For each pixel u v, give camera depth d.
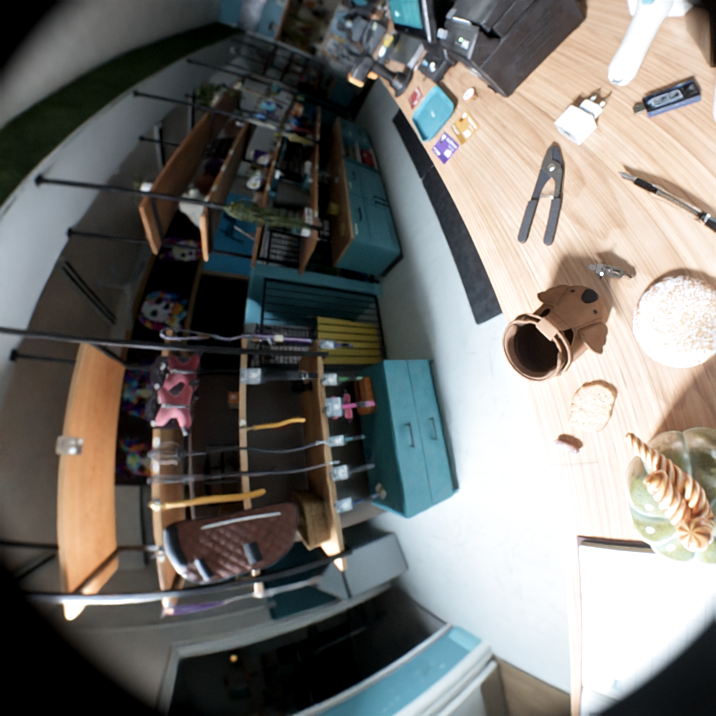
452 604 1.120
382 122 2.839
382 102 2.923
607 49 0.163
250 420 1.308
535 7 0.171
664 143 0.140
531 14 0.181
